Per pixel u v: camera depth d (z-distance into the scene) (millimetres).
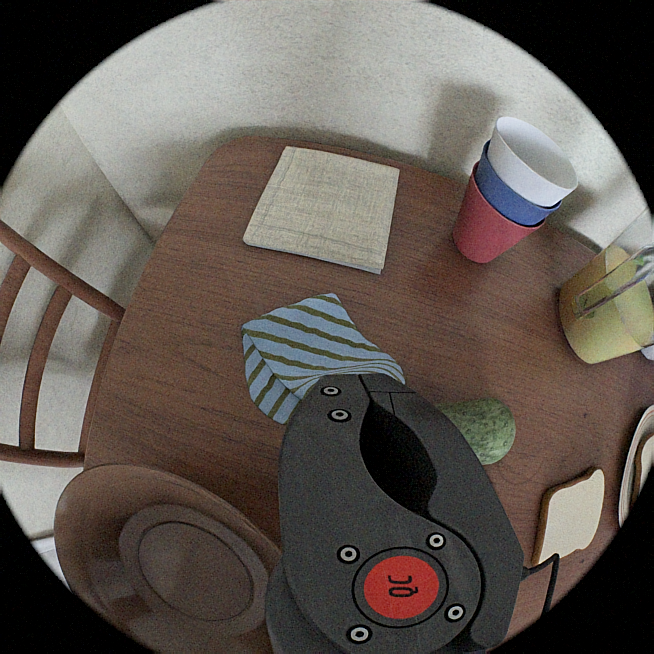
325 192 312
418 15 155
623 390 268
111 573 192
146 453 253
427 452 94
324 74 266
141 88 293
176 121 370
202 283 294
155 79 279
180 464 252
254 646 178
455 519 71
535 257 310
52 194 395
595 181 241
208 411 264
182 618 197
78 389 644
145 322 284
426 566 60
